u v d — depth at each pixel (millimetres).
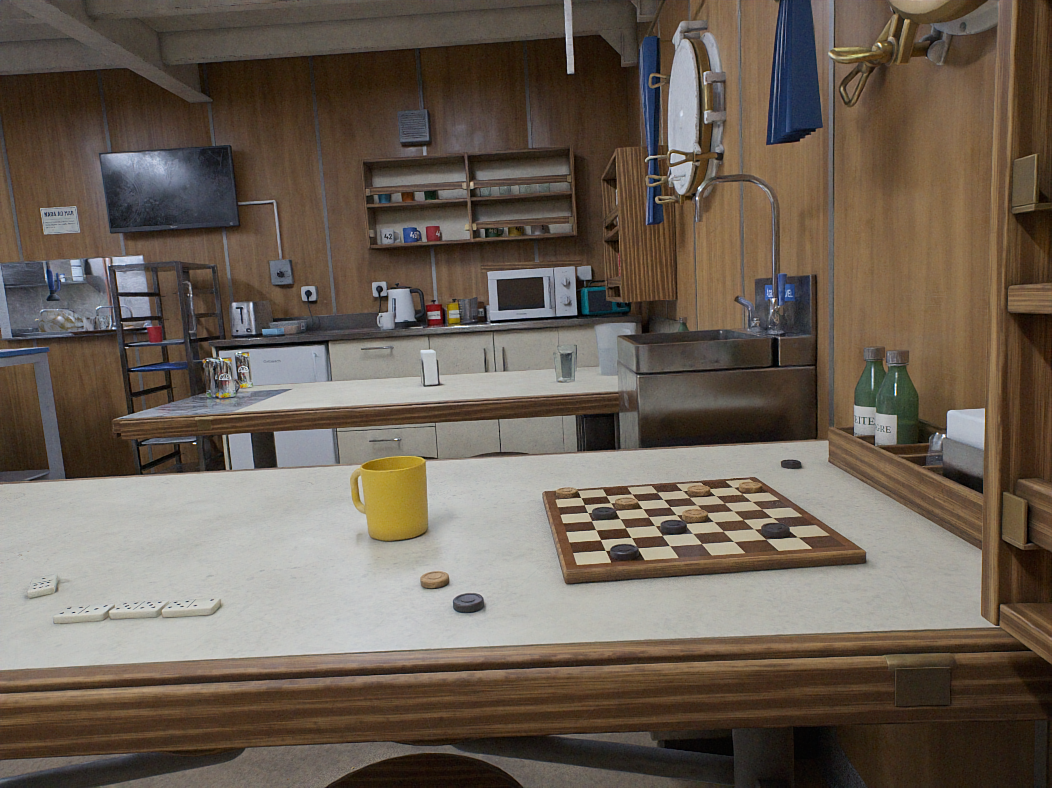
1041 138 474
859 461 1019
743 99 1881
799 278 1505
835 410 1392
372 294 4274
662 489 981
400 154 4162
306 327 4290
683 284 2785
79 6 3077
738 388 1479
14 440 4459
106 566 856
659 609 650
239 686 576
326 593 733
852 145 1259
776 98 1258
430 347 3731
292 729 578
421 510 889
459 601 675
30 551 932
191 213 4146
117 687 592
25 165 4235
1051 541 469
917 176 1053
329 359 3826
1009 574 514
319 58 4106
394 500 867
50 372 4396
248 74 4129
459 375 2753
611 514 868
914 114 1053
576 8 3634
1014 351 493
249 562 838
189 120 4173
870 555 747
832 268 1364
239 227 4245
